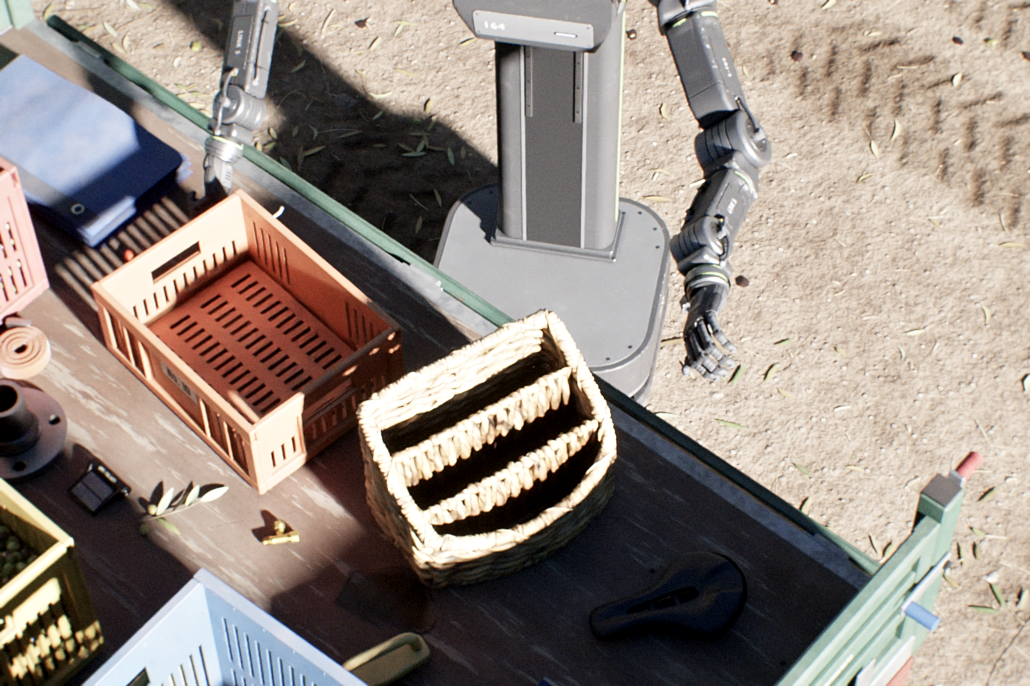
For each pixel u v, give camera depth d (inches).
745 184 124.38
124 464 132.25
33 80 150.48
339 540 128.56
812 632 124.18
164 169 145.35
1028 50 189.06
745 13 192.41
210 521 129.53
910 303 171.15
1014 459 161.55
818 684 112.68
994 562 155.88
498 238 162.20
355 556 127.84
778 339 169.06
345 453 132.56
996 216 176.92
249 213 137.44
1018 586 154.58
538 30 134.90
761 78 187.27
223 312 138.92
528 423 127.65
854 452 162.10
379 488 124.56
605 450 125.94
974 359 167.53
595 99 148.85
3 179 131.47
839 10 192.50
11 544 118.91
